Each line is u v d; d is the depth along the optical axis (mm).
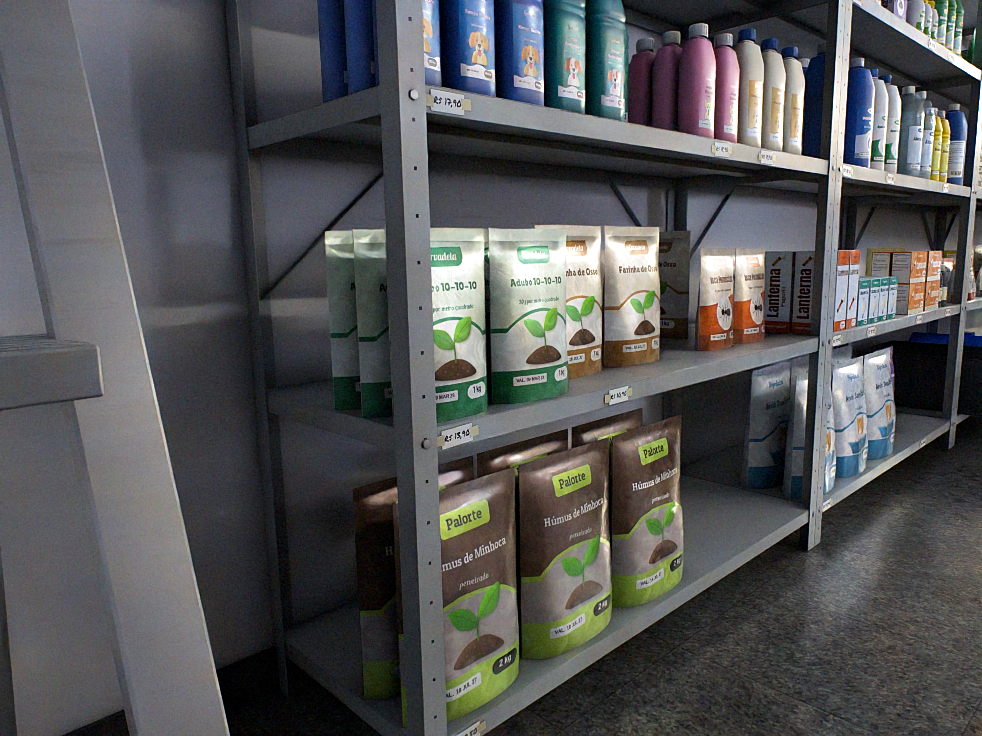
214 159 999
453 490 919
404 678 890
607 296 1202
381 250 863
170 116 953
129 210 930
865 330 1756
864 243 2766
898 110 1795
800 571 1535
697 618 1348
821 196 1546
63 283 353
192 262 993
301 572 1167
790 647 1244
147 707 333
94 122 382
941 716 1054
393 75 733
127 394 360
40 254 351
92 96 886
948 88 2467
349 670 1029
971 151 2299
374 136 1077
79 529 928
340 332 905
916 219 3175
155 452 362
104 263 368
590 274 1136
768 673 1169
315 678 1056
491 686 957
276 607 1117
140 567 345
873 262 2066
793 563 1575
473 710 933
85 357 324
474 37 813
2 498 865
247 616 1108
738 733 1026
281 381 1106
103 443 348
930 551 1622
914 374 2593
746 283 1469
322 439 1168
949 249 3588
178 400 999
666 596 1230
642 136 1033
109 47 894
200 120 980
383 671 952
